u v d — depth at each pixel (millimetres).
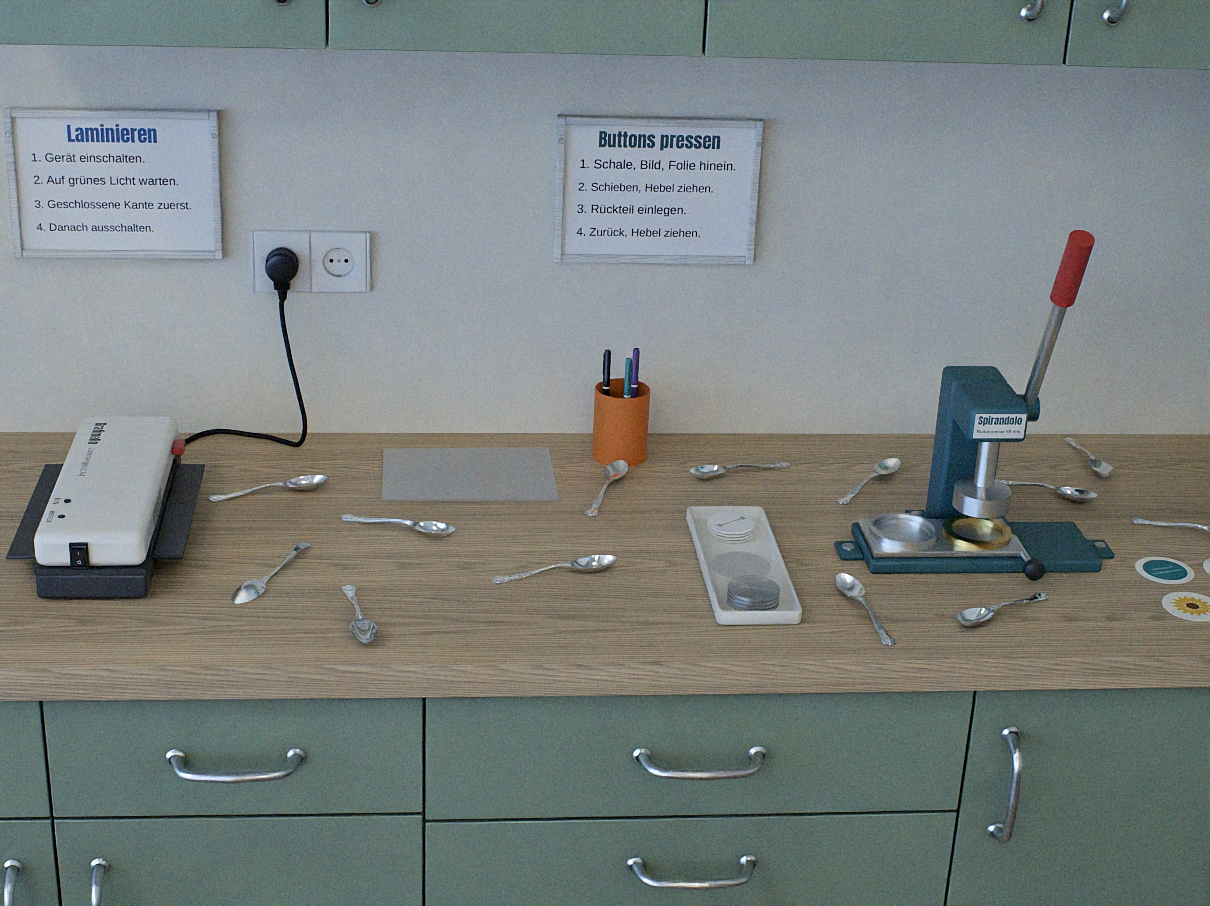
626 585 2178
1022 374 2597
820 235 2490
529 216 2445
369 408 2532
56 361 2467
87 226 2390
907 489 2449
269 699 2010
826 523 2348
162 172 2371
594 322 2511
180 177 2375
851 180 2464
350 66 2347
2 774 2019
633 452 2474
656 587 2176
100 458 2240
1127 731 2125
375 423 2542
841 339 2552
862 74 2408
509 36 2020
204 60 2328
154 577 2149
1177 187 2507
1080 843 2182
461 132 2393
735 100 2407
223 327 2469
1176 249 2542
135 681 1974
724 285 2507
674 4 2022
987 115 2444
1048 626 2127
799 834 2141
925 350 2570
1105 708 2109
